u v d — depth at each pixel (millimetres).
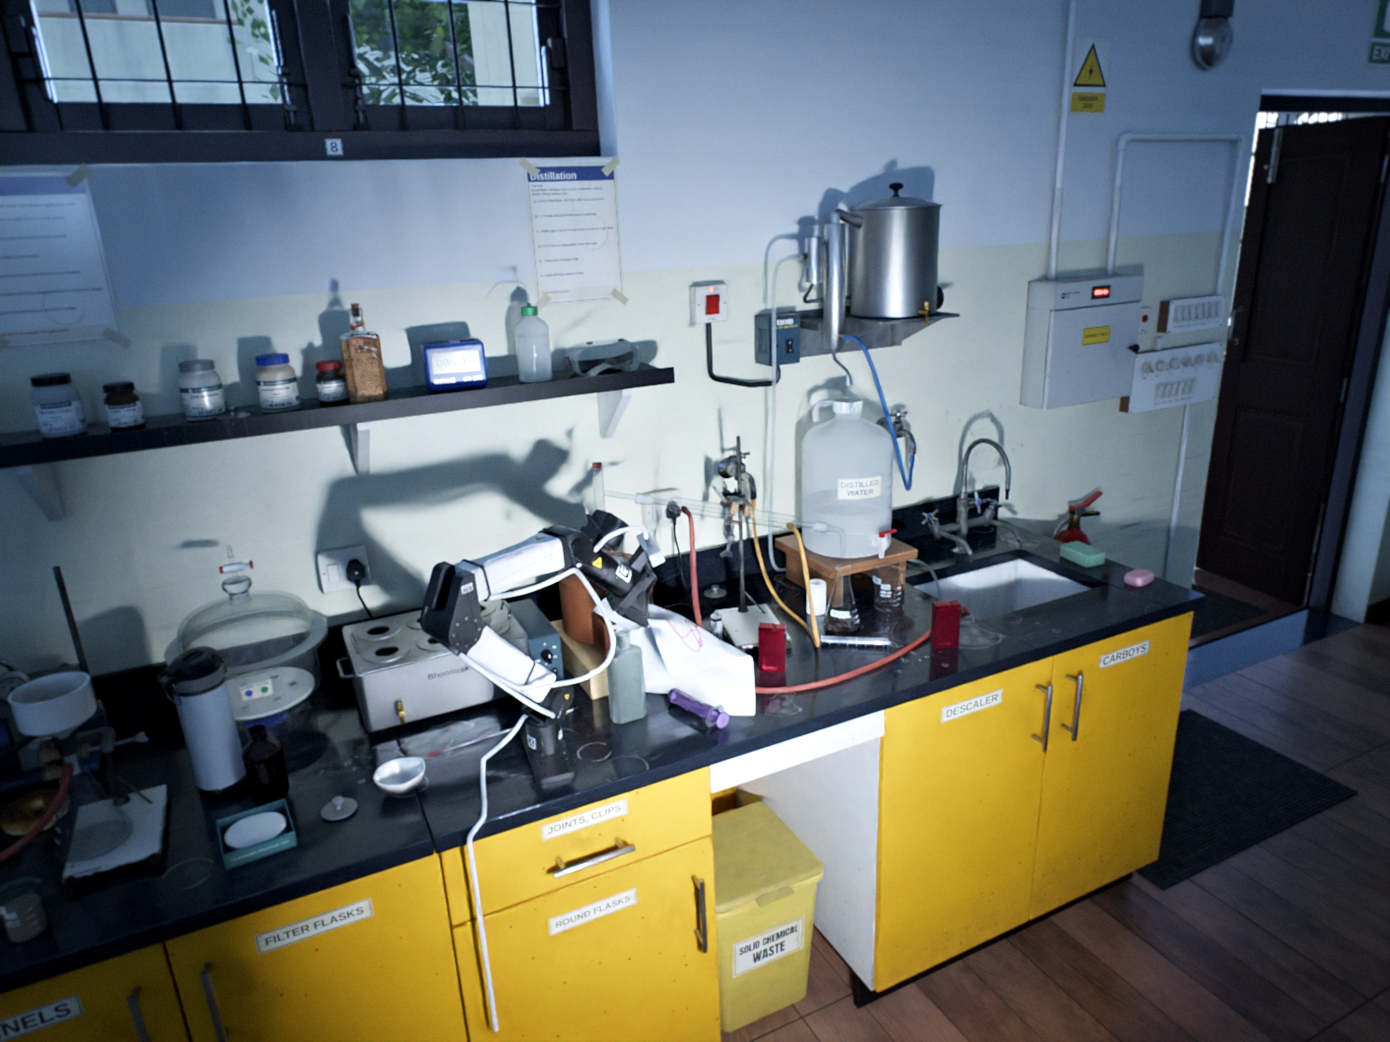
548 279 2038
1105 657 2164
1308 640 3916
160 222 1692
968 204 2492
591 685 1862
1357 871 2593
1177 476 3180
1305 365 4018
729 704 1801
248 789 1621
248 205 1746
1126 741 2294
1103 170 2673
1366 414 3867
